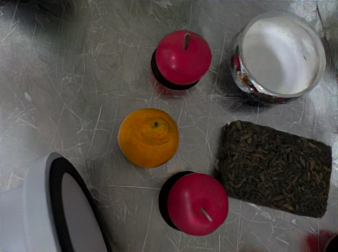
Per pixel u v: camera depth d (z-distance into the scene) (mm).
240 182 302
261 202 302
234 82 349
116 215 297
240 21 368
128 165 308
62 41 322
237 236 314
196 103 336
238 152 308
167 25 349
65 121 306
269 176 309
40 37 318
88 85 317
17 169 289
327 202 340
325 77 374
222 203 260
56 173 184
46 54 316
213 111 337
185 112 331
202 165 323
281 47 360
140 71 331
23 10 321
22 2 323
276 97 301
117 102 319
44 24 322
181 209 255
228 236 312
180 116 329
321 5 385
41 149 296
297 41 346
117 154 309
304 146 323
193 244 304
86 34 328
